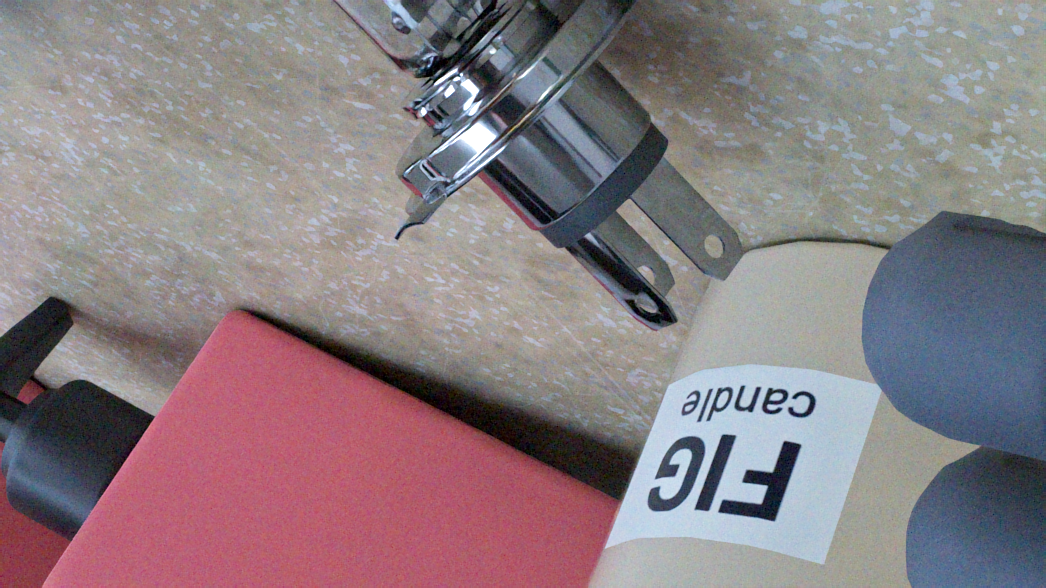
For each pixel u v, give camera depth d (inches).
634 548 11.34
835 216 11.68
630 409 15.31
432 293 14.74
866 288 11.56
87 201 15.60
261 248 15.16
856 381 11.23
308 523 15.38
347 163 13.38
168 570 15.20
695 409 11.69
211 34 12.48
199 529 15.35
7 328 19.14
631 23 10.69
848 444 11.03
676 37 10.65
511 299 14.33
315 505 15.45
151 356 18.28
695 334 12.34
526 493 15.49
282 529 15.35
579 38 9.54
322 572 15.19
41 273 17.43
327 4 11.66
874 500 10.88
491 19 10.03
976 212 11.07
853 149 10.98
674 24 10.55
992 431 3.52
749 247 12.39
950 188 10.96
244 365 16.01
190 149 14.08
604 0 9.79
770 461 11.09
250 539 15.32
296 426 15.76
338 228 14.34
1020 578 3.83
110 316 17.74
